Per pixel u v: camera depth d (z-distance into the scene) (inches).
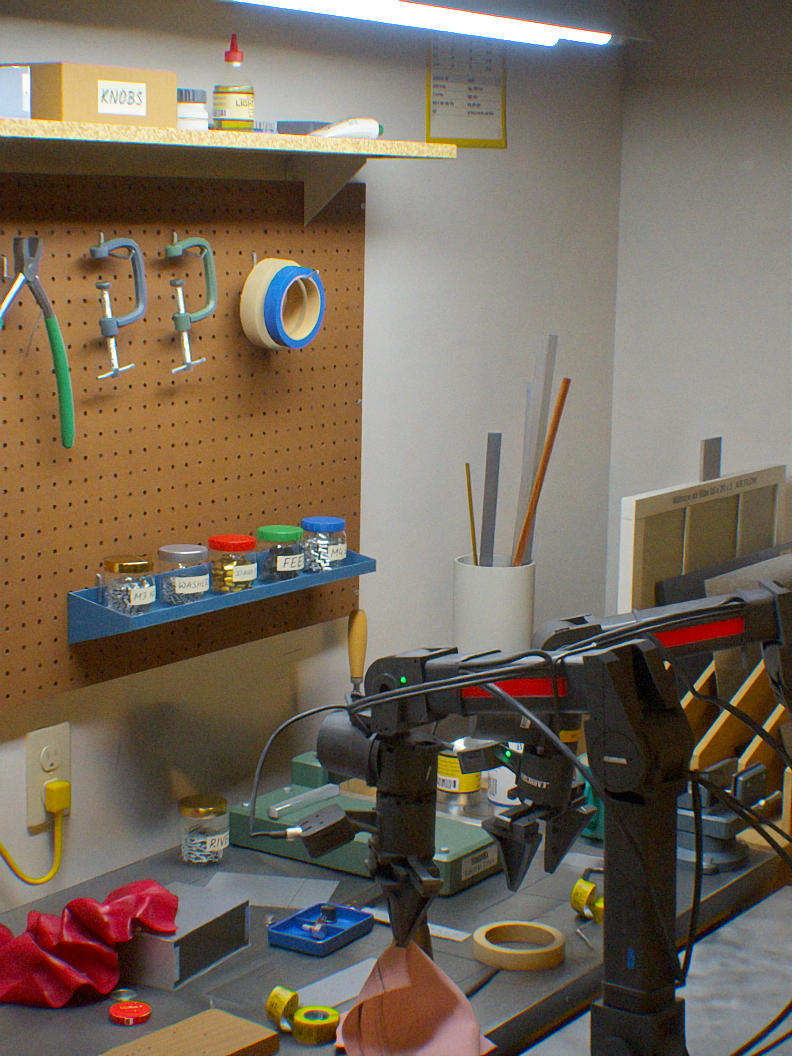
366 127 99.98
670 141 130.14
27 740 91.75
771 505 125.27
